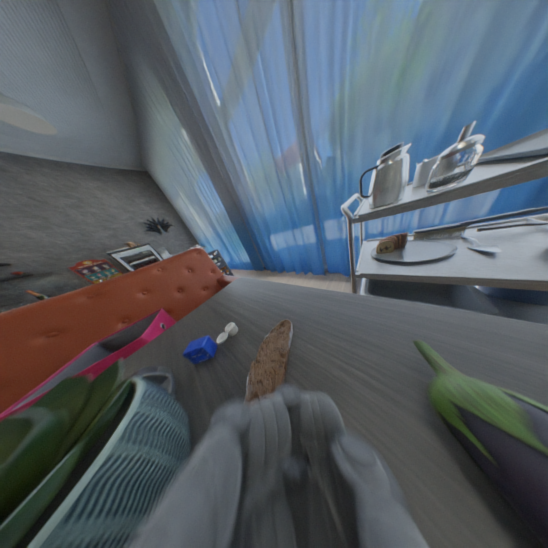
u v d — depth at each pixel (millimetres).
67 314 709
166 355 345
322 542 64
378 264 697
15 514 80
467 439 105
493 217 629
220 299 526
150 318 734
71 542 98
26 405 442
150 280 902
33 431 107
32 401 444
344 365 185
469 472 117
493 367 153
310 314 286
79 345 714
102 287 782
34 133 2279
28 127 2112
